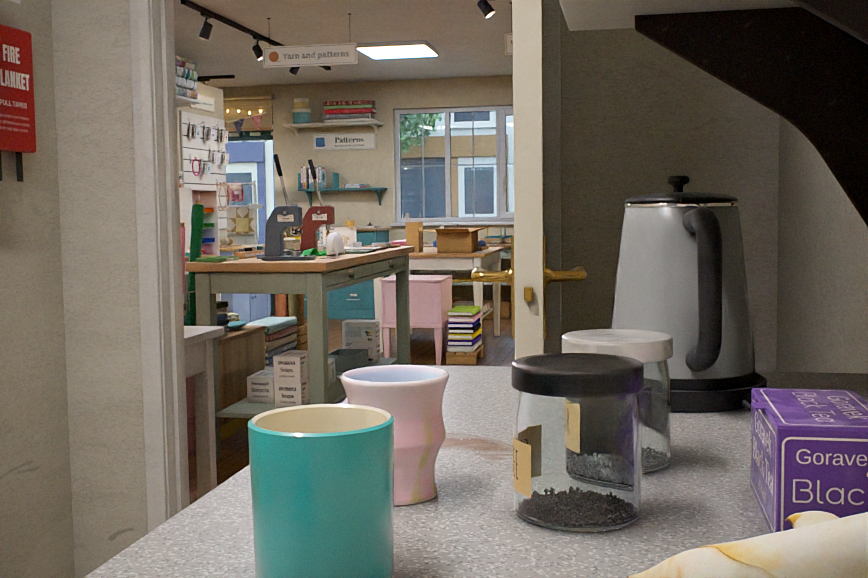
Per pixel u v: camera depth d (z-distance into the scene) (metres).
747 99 2.202
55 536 2.547
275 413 0.576
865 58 1.083
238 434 4.974
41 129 2.484
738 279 1.025
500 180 10.411
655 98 2.242
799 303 1.929
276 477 0.521
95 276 2.557
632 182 2.266
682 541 0.616
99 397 2.582
